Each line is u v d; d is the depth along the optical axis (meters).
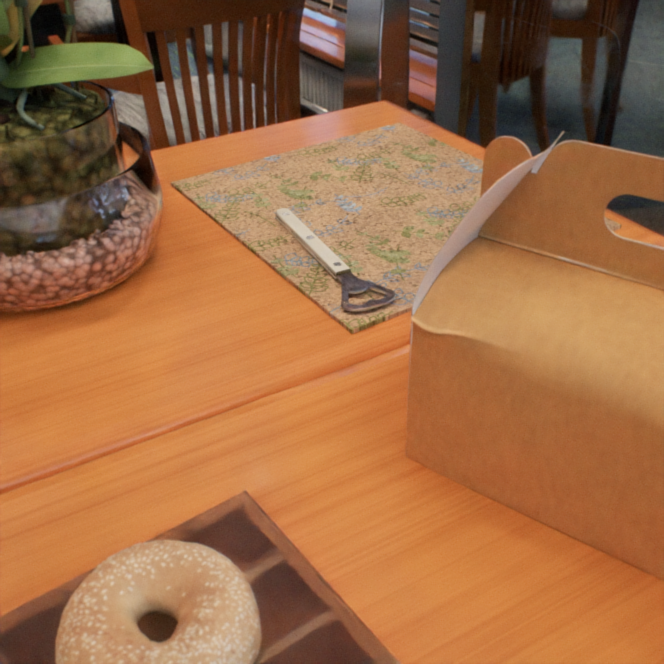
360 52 1.224
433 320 0.425
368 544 0.433
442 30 2.006
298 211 0.765
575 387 0.384
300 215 0.758
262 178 0.832
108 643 0.319
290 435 0.508
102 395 0.546
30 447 0.504
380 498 0.461
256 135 0.946
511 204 0.436
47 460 0.498
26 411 0.534
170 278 0.674
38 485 0.479
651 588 0.405
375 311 0.617
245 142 0.928
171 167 0.872
